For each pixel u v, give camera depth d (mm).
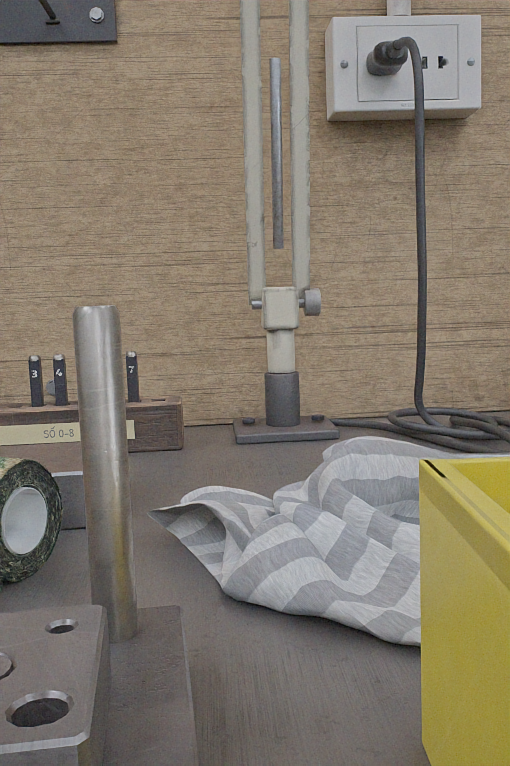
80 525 382
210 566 321
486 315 664
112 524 210
